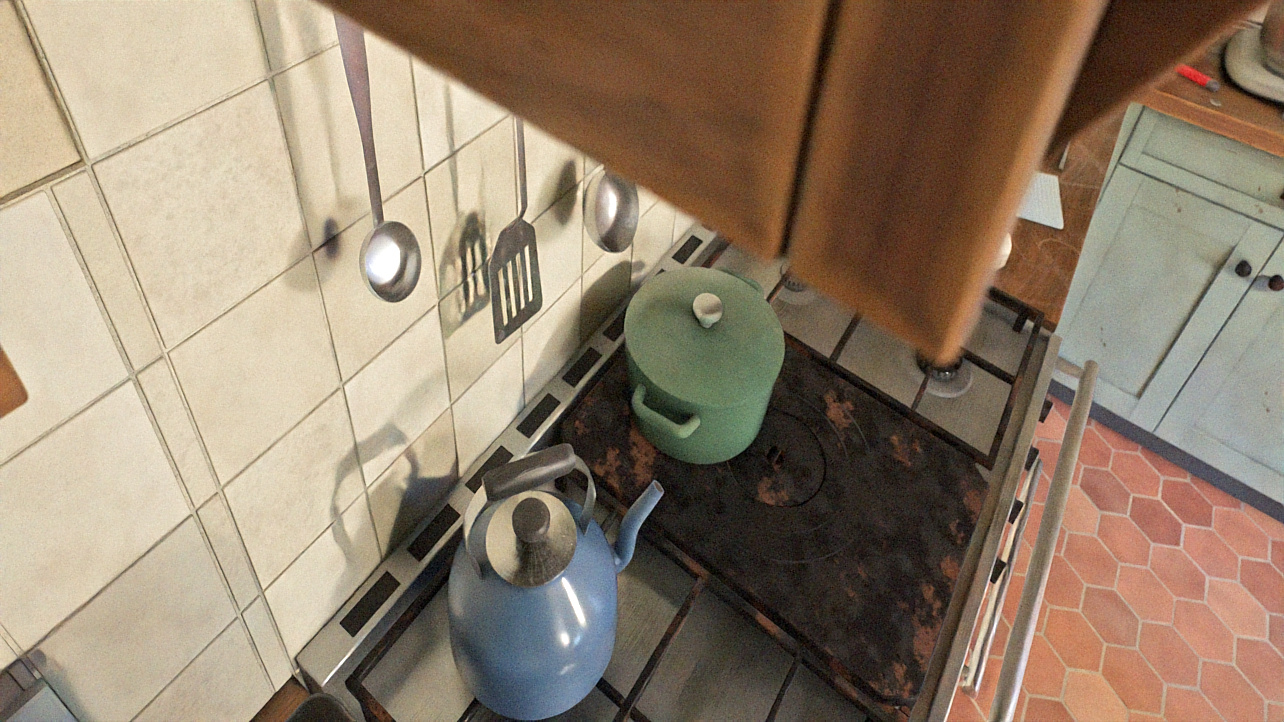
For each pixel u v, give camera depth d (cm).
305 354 67.0
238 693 75.3
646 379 95.2
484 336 90.2
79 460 52.7
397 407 80.7
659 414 93.0
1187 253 202.8
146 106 48.1
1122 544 215.6
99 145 46.6
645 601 93.5
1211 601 206.4
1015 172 9.3
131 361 53.3
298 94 57.0
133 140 48.4
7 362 27.1
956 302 10.5
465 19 14.0
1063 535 215.9
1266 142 178.9
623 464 100.1
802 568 92.4
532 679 74.4
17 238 44.7
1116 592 205.7
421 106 68.2
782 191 11.5
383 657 86.6
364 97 53.6
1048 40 8.5
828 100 10.4
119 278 50.5
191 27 48.7
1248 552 217.5
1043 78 8.7
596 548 80.2
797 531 95.7
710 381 94.2
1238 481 226.9
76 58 44.0
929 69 9.4
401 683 84.9
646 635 90.7
